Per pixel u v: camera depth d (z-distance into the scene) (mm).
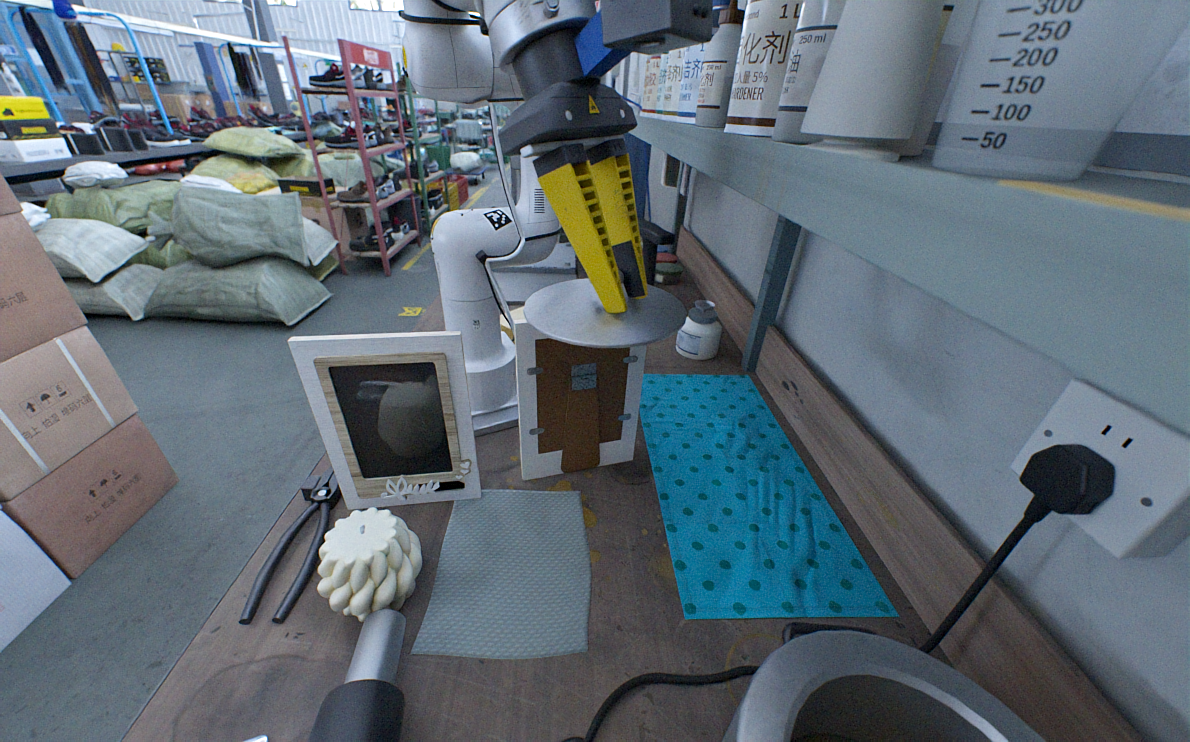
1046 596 357
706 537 516
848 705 278
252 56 5908
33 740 966
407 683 377
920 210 164
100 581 1278
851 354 609
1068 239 115
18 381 1132
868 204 193
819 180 231
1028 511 322
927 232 160
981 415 416
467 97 513
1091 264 110
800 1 432
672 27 246
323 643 401
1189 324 92
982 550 413
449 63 474
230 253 2503
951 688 251
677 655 405
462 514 531
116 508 1389
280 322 2742
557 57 296
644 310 377
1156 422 267
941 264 154
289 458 1735
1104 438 292
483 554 486
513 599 443
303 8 12576
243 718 351
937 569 424
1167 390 95
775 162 282
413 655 396
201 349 2423
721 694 379
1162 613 288
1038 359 366
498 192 6873
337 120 6718
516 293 1115
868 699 271
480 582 457
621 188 357
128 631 1165
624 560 487
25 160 2899
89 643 1136
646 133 779
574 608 438
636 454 636
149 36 12791
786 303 795
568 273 1258
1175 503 258
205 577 1301
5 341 1107
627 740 349
